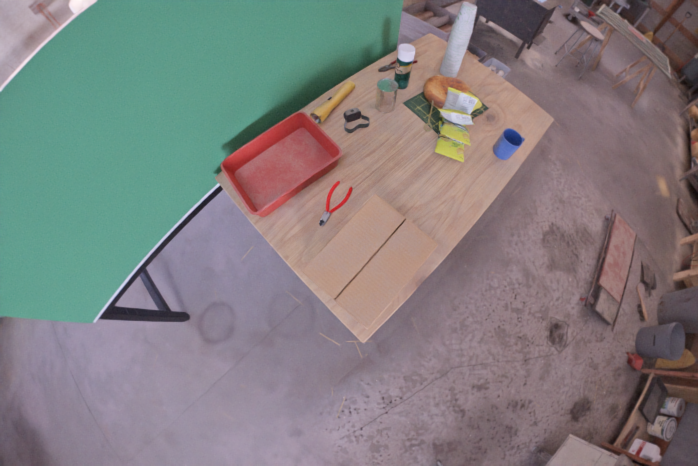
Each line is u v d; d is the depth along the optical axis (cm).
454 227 80.5
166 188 75.3
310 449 131.5
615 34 287.0
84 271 63.3
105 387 135.6
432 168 86.4
